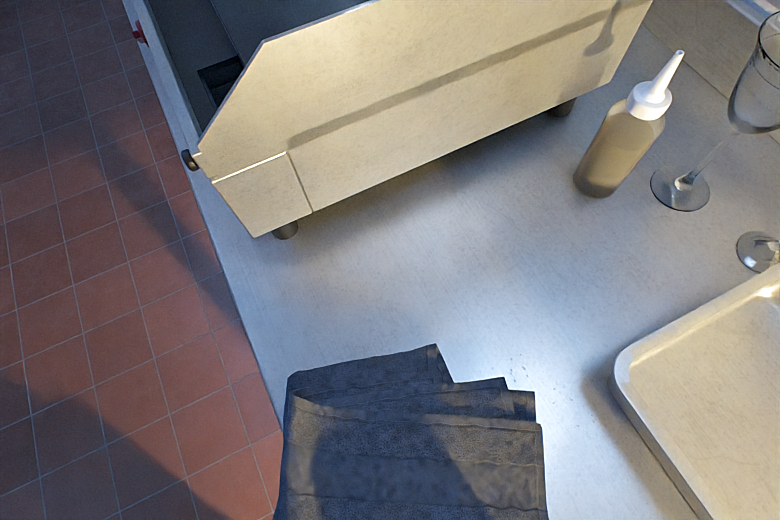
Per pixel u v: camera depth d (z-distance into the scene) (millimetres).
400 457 420
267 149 389
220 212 584
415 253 546
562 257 534
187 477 1269
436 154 522
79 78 1980
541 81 495
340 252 551
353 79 367
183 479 1268
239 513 1225
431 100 435
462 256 541
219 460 1285
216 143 357
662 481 430
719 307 434
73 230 1641
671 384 466
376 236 558
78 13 2172
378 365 476
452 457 418
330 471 418
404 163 507
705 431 446
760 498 419
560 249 539
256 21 433
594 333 494
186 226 1627
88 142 1819
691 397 460
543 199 570
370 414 438
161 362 1415
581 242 542
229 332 1448
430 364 479
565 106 605
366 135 435
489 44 407
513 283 523
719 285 511
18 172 1769
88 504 1251
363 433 430
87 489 1268
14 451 1320
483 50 410
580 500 426
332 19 312
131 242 1608
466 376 480
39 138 1840
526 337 495
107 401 1371
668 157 588
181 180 1716
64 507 1251
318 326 512
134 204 1678
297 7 439
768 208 550
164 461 1290
